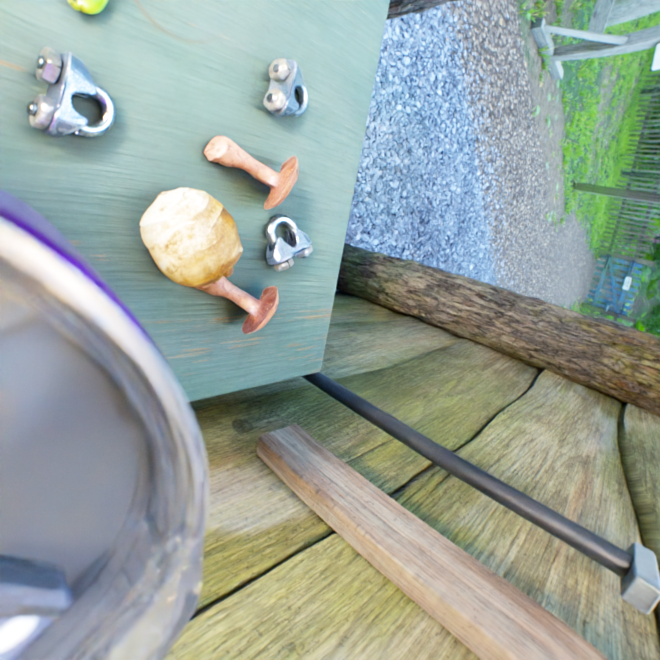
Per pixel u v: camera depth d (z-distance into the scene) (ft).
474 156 5.396
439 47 3.965
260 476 0.940
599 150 13.090
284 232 0.817
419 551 0.665
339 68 0.762
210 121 0.608
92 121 0.473
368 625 0.567
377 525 0.722
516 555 0.779
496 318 2.447
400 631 0.564
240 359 0.844
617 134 16.887
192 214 0.516
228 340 0.802
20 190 0.436
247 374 0.874
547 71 6.434
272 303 0.725
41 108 0.381
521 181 7.207
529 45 5.709
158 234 0.507
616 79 12.820
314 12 0.663
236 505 0.824
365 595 0.626
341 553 0.714
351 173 0.904
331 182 0.867
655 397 1.745
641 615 0.669
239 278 0.771
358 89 0.824
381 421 1.132
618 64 11.608
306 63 0.699
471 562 0.647
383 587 0.651
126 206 0.557
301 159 0.781
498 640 0.490
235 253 0.593
